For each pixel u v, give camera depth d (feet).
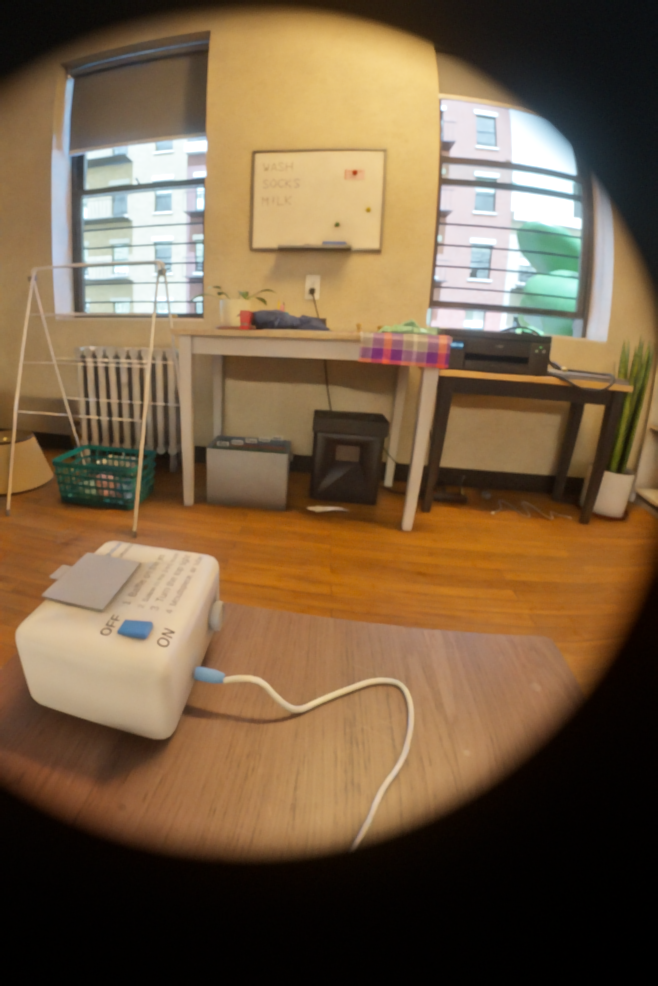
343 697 1.015
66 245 6.951
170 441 6.395
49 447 7.641
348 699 1.008
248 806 0.722
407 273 5.587
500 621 3.092
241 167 5.657
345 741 0.882
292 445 6.618
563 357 5.393
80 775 0.759
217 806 0.720
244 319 4.364
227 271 6.108
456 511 5.284
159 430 6.376
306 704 0.979
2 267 6.878
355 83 5.010
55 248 6.660
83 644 0.830
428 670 1.099
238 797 0.743
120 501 5.320
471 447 6.024
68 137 6.470
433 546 4.363
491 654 1.144
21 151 6.233
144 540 4.357
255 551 4.207
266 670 1.111
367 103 5.062
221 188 5.796
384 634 1.259
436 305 6.152
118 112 6.109
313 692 1.034
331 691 1.036
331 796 0.742
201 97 5.805
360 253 5.651
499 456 5.964
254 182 5.652
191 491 5.219
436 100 4.845
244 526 4.751
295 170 5.505
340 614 3.250
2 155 6.316
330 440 5.318
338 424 5.218
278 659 1.154
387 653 1.175
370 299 5.789
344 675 1.092
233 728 0.919
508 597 3.406
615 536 4.424
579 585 3.496
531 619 3.083
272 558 4.083
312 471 5.502
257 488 5.175
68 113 6.315
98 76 5.997
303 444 6.575
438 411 4.863
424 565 3.983
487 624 3.067
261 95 5.311
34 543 4.164
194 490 5.797
